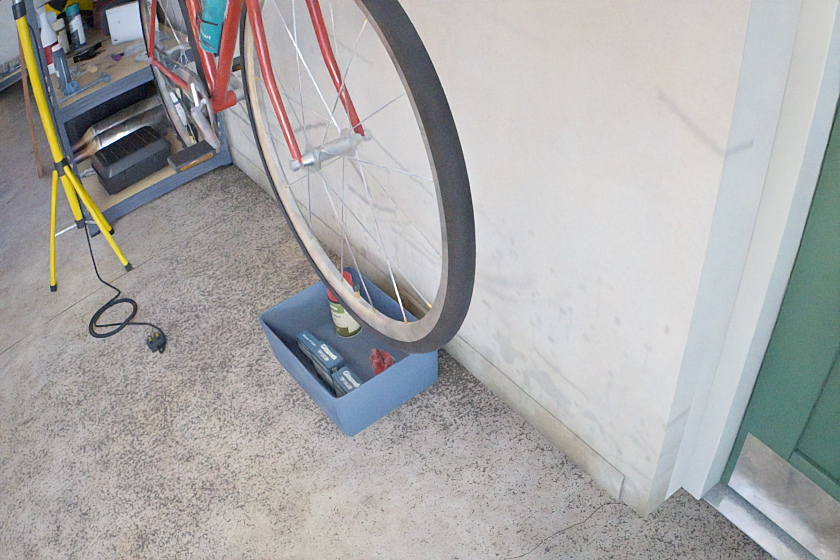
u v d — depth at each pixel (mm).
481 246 1213
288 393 1455
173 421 1390
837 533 1132
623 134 811
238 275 1733
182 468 1308
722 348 1047
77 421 1377
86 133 2154
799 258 911
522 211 1063
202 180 2105
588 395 1204
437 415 1428
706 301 906
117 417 1390
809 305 941
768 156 785
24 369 1488
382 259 1583
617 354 1076
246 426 1389
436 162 681
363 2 612
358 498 1286
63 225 1972
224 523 1230
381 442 1376
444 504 1287
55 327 1600
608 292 1011
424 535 1241
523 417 1426
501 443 1386
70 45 2162
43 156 2434
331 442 1371
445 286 828
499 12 838
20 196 2177
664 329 959
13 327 1604
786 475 1166
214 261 1778
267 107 1678
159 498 1256
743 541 1253
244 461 1329
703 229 802
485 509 1284
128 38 1960
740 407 1146
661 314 947
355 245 1670
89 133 2152
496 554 1222
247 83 1007
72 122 2240
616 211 902
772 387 1088
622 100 779
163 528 1210
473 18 883
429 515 1270
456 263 769
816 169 799
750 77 651
